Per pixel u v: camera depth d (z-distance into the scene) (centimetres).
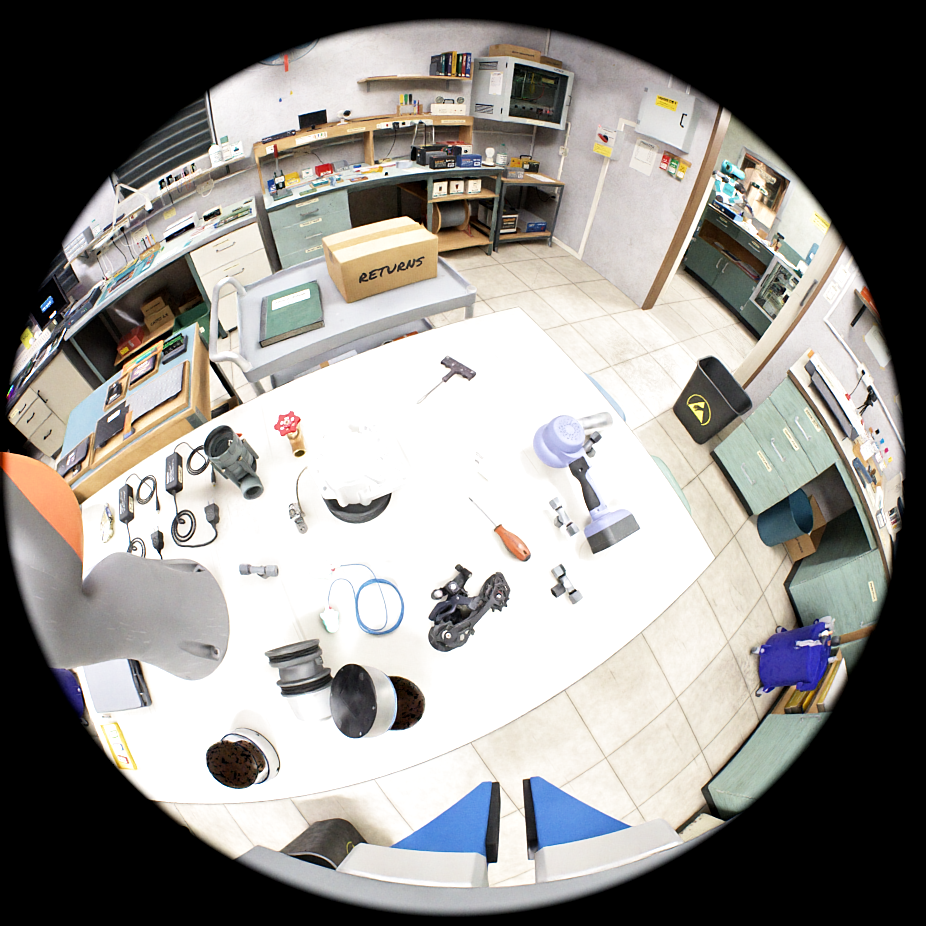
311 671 39.4
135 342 159.0
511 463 64.4
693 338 210.3
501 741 96.8
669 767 84.2
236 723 38.5
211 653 43.1
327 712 37.3
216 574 51.0
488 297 206.9
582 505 61.1
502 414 69.5
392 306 79.0
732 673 103.1
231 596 49.5
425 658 47.9
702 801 69.0
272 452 63.2
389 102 133.5
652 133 108.0
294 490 59.8
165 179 100.0
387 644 48.6
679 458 156.8
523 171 182.3
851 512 96.6
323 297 81.0
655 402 173.5
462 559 55.8
